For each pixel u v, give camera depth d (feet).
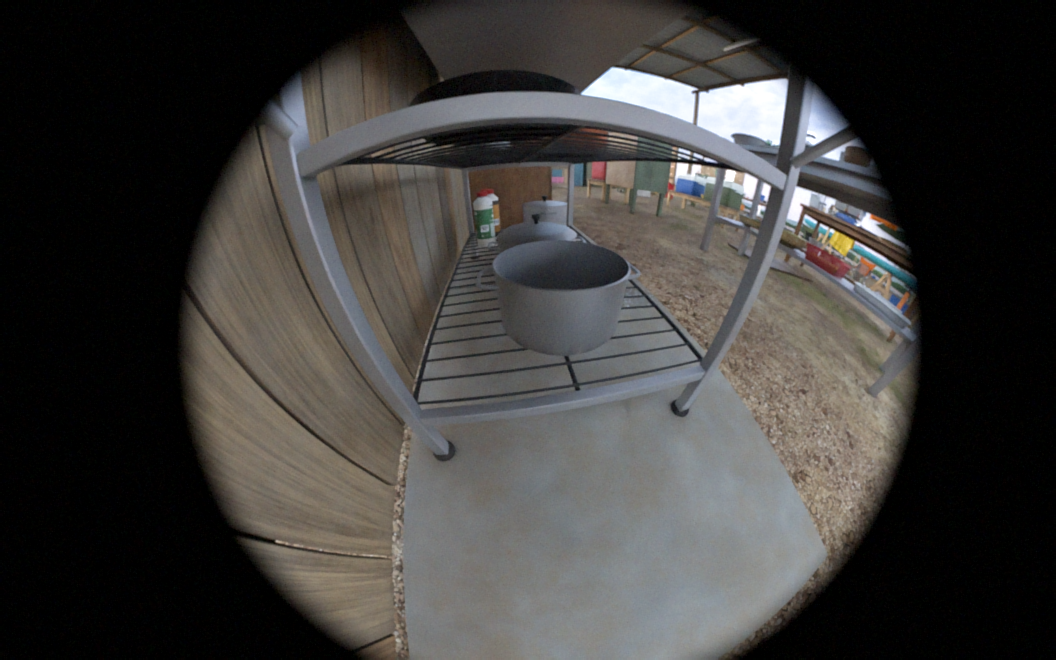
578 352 1.219
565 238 1.877
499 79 0.386
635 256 3.807
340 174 0.627
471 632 0.462
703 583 0.580
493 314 2.354
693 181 9.527
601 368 1.787
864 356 1.707
